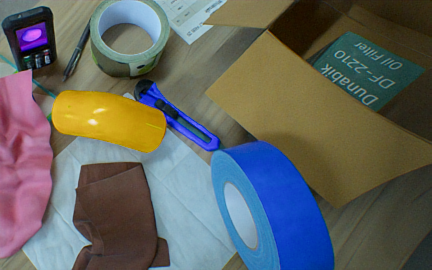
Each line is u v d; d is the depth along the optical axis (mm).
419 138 319
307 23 518
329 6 527
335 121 337
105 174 443
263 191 298
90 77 493
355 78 375
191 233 421
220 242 417
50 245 418
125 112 386
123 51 506
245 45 507
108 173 444
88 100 396
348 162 336
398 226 425
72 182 443
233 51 504
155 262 409
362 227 423
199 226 423
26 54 439
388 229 423
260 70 361
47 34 417
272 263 303
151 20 483
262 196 296
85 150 456
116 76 484
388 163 326
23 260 414
